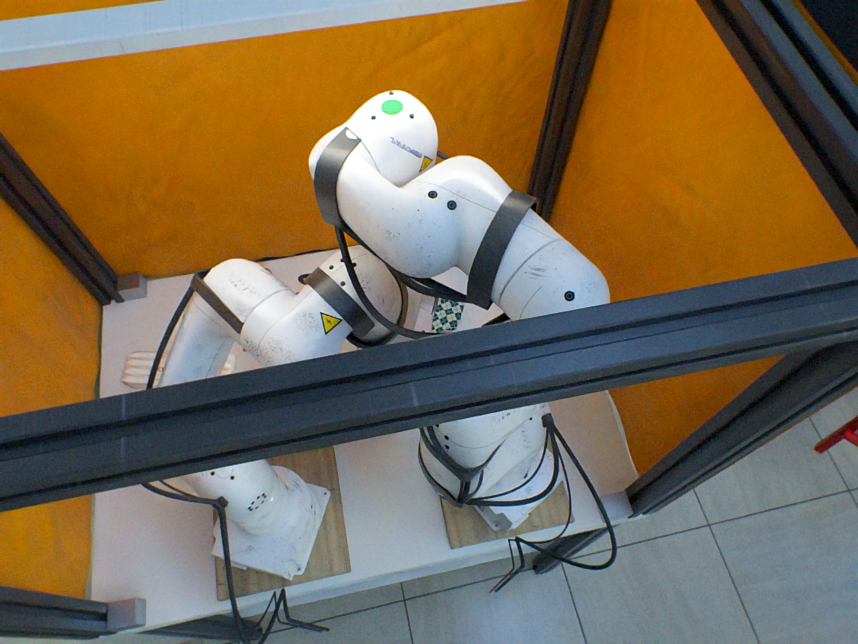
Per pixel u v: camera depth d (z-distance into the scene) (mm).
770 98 484
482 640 1639
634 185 831
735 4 504
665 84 710
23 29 450
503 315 559
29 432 323
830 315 359
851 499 1818
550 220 1205
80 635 828
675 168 720
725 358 374
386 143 544
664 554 1743
